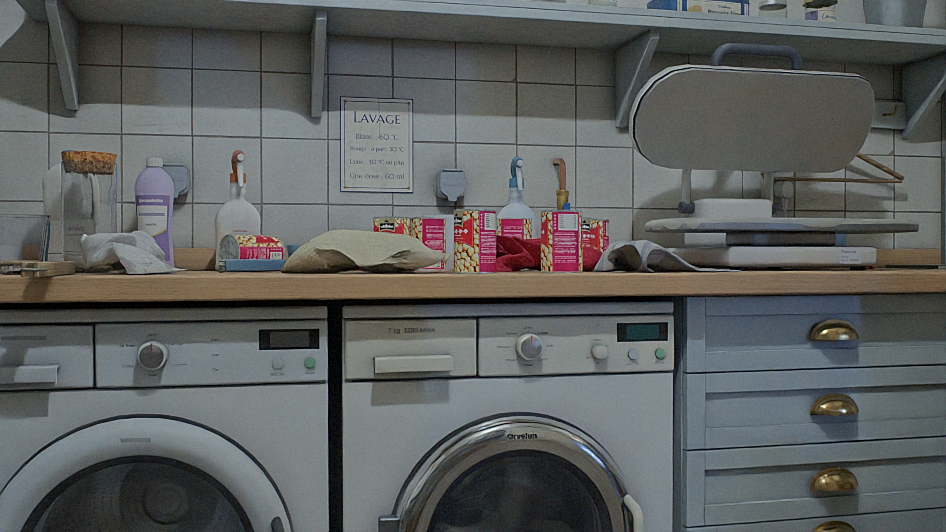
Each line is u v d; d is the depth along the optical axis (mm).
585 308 1584
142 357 1400
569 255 1565
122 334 1413
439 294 1482
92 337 1407
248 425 1462
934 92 2273
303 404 1481
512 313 1555
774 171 2254
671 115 1948
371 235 1624
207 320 1448
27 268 1242
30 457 1390
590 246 1716
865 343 1723
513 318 1555
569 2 2188
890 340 1735
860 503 1715
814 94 1992
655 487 1619
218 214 1867
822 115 2022
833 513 1703
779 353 1674
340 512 1552
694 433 1637
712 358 1644
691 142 1989
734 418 1664
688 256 1964
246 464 1429
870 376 1717
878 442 1723
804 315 1694
